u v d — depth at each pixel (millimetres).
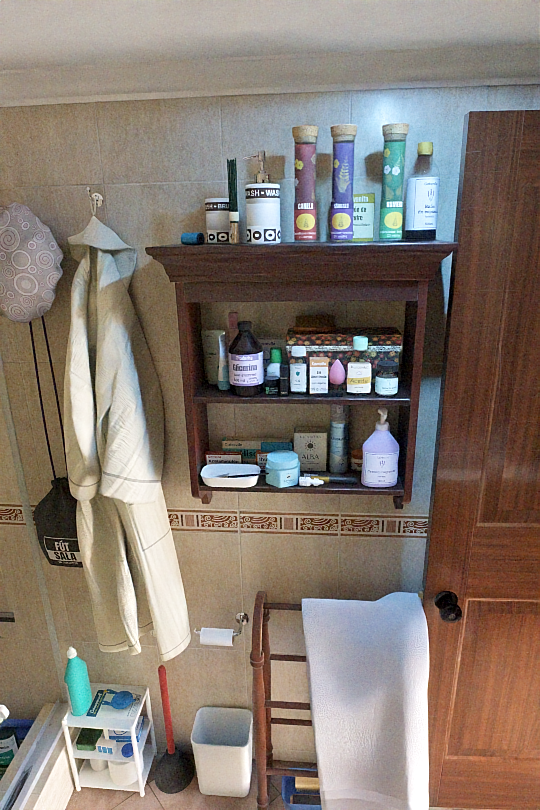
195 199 1261
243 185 1242
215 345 1343
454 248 1056
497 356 1193
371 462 1294
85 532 1473
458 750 1608
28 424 1504
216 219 1199
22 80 1172
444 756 1616
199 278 1156
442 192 1209
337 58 1098
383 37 1002
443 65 1102
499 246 1113
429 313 1303
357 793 1557
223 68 1128
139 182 1259
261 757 1550
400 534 1518
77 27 920
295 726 1806
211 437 1467
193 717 1834
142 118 1212
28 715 1905
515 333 1176
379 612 1435
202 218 1275
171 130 1215
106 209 1287
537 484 1292
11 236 1190
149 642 1736
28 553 1658
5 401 1477
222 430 1457
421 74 1119
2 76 1164
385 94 1153
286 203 1247
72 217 1300
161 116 1207
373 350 1246
